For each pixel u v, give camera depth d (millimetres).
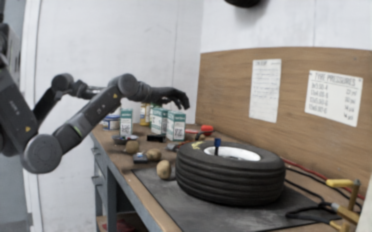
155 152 947
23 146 603
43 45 1418
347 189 882
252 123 1385
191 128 1737
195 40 1753
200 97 1841
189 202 658
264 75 1235
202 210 624
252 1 1129
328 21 844
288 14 1022
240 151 777
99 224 1813
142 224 1858
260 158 715
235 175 614
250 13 1252
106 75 1657
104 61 1612
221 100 1615
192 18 1672
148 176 805
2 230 1796
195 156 647
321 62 915
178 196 686
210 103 1734
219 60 1565
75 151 1792
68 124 682
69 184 1866
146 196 685
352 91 820
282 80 1135
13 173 1683
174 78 1827
